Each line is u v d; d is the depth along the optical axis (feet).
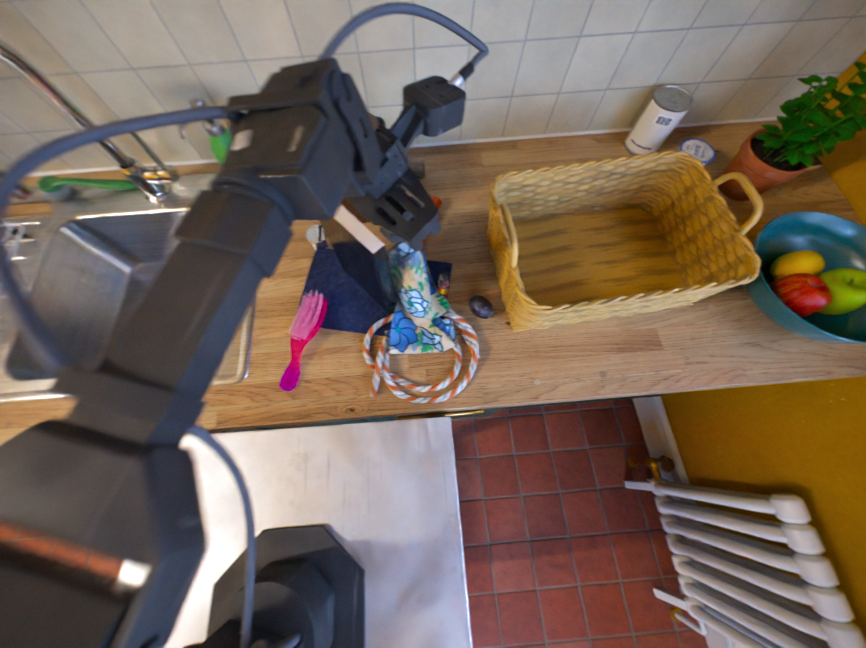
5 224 2.244
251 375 1.914
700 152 2.164
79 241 2.438
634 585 3.961
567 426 4.620
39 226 2.340
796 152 1.904
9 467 0.414
